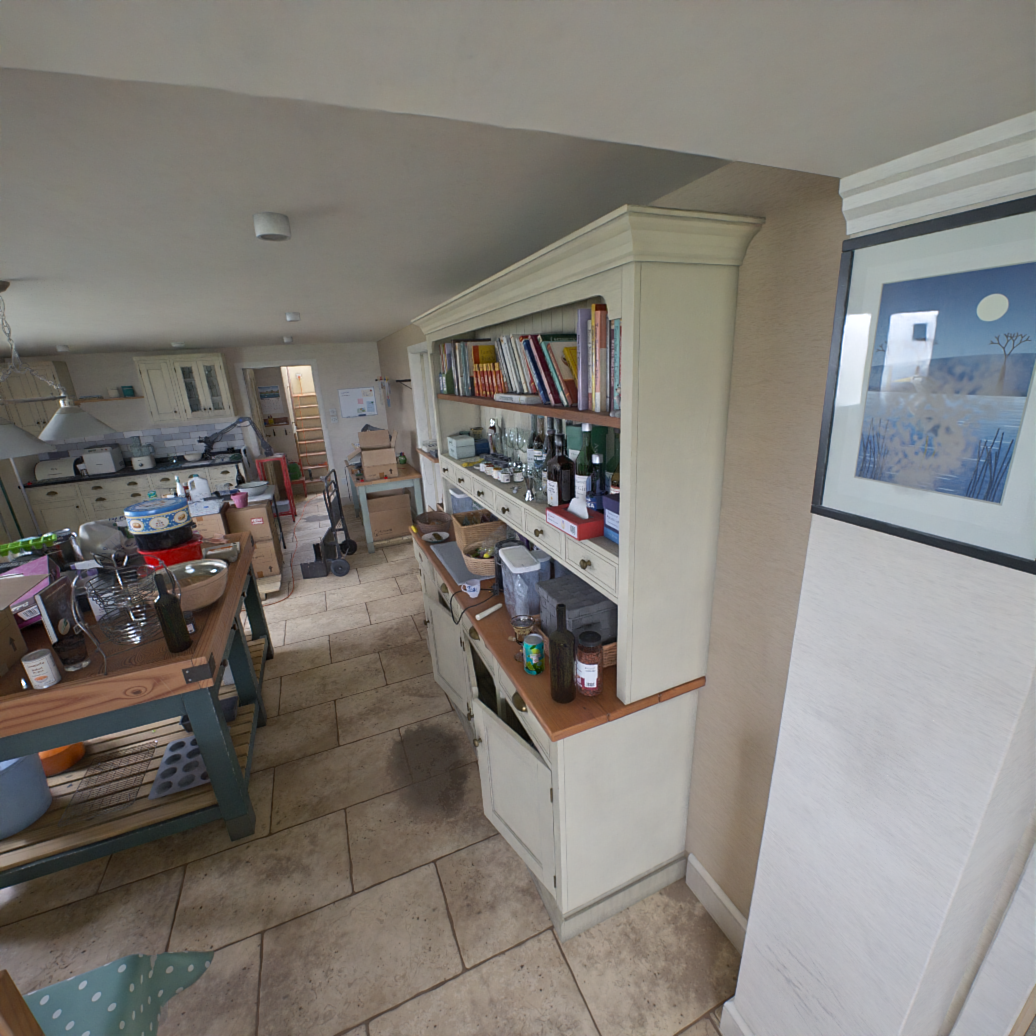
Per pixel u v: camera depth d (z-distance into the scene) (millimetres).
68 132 779
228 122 791
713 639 1413
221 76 368
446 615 2371
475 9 315
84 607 2082
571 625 1441
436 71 381
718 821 1529
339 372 6571
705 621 1398
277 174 1013
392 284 2393
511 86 408
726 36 354
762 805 1337
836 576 814
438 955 1554
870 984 874
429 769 2304
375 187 1122
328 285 2314
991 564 611
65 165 894
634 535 1204
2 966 1552
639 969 1488
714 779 1514
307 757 2413
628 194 1265
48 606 1739
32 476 5340
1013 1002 817
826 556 825
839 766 867
